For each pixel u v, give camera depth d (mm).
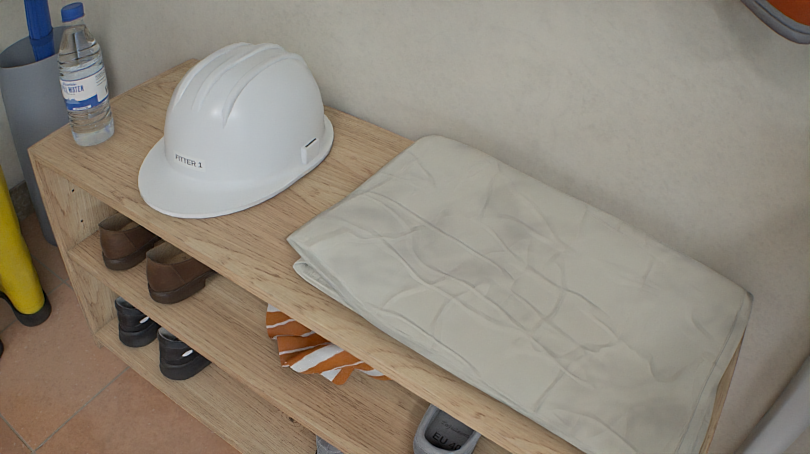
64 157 777
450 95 768
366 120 882
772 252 610
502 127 753
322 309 624
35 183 1174
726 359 575
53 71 986
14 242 1016
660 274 612
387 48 774
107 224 910
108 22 1073
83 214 947
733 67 505
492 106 741
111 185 737
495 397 558
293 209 718
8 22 1028
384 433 783
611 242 641
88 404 1074
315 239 604
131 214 712
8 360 1121
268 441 1002
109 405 1077
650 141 636
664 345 596
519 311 621
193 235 683
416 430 788
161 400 1091
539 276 647
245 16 874
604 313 620
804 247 573
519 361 578
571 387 563
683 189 647
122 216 936
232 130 676
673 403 555
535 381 565
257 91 673
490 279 643
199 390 1054
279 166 731
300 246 598
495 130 763
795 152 513
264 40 888
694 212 655
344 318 619
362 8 750
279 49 734
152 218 699
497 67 698
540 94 688
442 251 657
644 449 523
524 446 540
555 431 539
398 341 605
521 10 625
